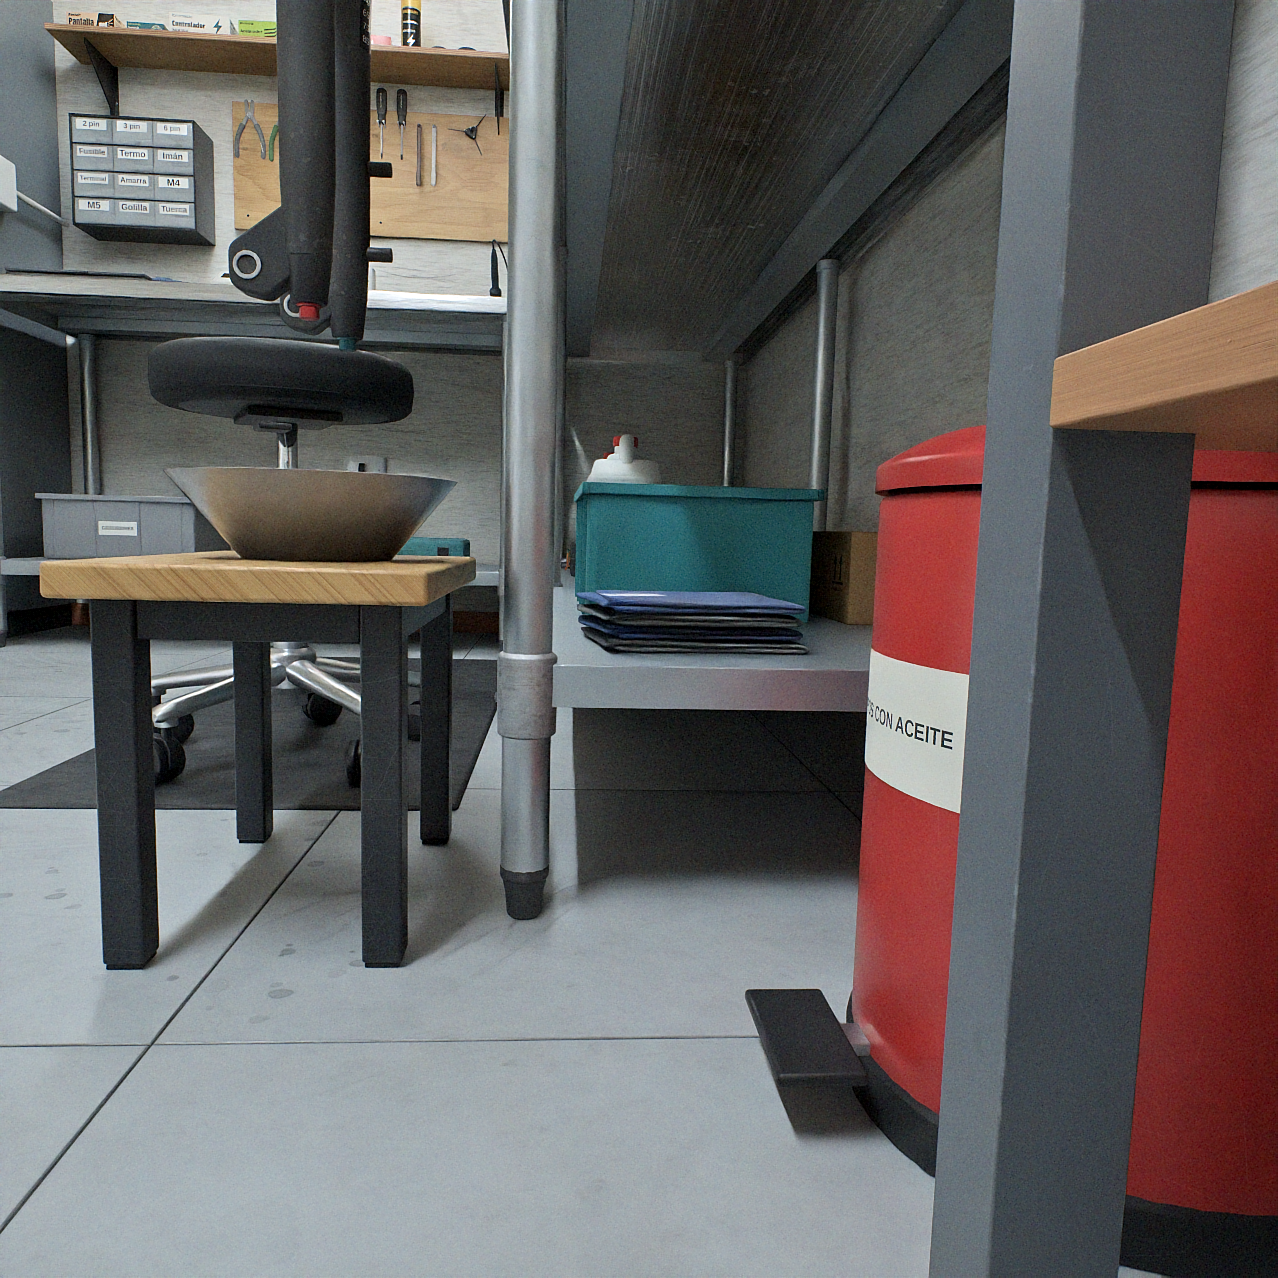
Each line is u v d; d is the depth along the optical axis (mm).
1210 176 243
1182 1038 426
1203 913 418
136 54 2717
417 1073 581
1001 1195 272
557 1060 600
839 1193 485
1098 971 266
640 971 725
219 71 2805
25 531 2658
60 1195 468
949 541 478
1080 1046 268
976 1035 284
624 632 881
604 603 872
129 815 689
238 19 2804
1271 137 770
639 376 3006
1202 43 239
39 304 2580
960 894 298
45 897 834
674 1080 582
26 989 671
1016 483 266
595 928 802
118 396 2900
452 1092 563
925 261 1519
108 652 675
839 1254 444
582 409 3005
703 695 804
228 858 944
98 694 678
